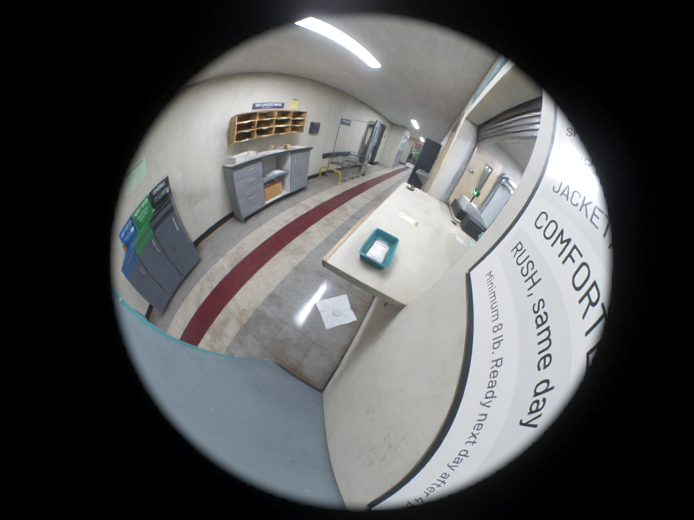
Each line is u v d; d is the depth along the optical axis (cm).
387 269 48.4
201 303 76.9
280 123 124.6
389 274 47.2
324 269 150.4
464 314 15.2
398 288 44.5
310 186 268.3
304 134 185.5
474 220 90.7
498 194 161.0
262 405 17.3
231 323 83.8
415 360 19.3
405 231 67.1
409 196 105.2
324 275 145.8
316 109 153.0
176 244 54.3
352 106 210.7
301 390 52.0
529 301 5.3
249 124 80.9
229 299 95.8
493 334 7.9
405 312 38.3
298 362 87.0
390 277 46.5
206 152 54.2
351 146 347.4
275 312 107.1
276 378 46.9
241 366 30.7
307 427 18.3
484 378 5.6
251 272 121.8
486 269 13.4
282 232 167.5
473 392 5.4
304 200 226.9
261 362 53.6
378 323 61.1
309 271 143.8
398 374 20.5
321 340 104.7
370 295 144.9
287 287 125.7
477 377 6.4
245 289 108.8
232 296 98.9
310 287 133.0
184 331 46.1
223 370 18.2
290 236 166.8
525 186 7.9
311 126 178.1
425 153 296.2
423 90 75.3
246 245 139.1
